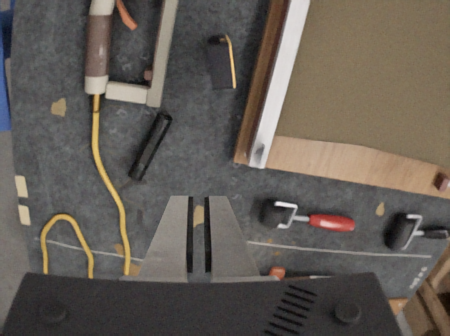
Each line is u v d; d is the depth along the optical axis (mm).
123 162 577
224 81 440
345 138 534
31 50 470
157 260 104
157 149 570
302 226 667
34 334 56
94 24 427
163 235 116
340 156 572
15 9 433
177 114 543
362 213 662
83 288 68
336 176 591
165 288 71
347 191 633
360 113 504
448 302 1994
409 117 509
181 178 600
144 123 547
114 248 672
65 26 459
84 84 507
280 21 448
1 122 606
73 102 520
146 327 61
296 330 62
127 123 545
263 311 66
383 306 66
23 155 559
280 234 673
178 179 600
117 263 693
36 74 491
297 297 69
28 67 483
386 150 554
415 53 474
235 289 71
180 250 109
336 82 480
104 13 425
